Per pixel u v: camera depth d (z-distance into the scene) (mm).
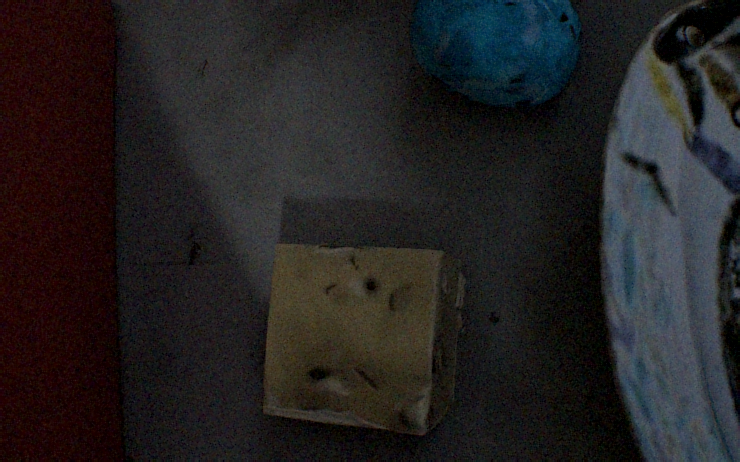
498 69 151
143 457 200
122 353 207
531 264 168
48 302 175
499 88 155
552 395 162
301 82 195
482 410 168
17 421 159
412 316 156
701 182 135
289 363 165
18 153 170
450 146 178
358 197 185
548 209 168
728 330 137
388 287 159
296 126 194
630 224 127
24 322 166
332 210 187
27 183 172
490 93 157
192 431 195
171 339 201
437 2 156
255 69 201
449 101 179
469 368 170
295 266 168
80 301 188
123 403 205
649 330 124
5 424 155
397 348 157
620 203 127
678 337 125
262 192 196
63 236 184
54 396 173
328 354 162
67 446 175
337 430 180
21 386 162
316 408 162
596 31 168
